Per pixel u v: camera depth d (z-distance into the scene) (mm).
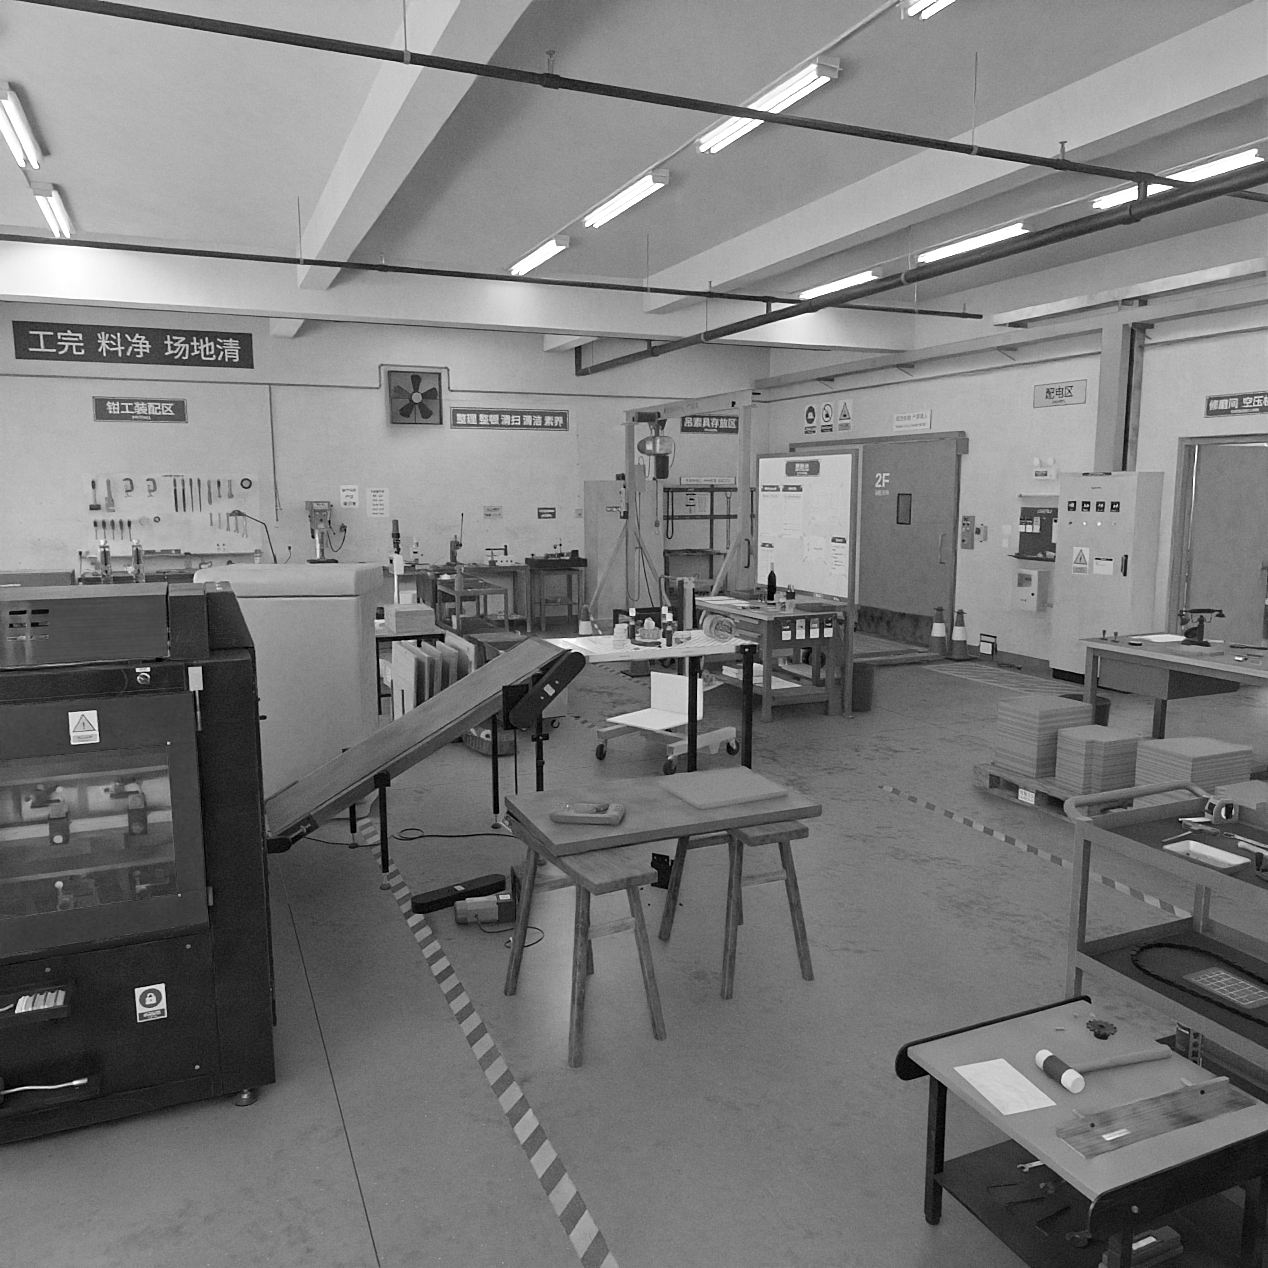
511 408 12329
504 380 12256
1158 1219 2215
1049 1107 2090
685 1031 3235
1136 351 8345
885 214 6340
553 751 6671
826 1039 3186
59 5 3218
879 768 6246
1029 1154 2432
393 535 11544
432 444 12013
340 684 5215
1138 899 4256
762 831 3383
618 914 4122
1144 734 7080
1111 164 6240
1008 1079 2189
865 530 11855
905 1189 2505
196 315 10837
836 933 3941
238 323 11009
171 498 10956
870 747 6749
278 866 4657
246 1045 2826
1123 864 4650
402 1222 2397
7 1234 2363
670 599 13048
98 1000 2654
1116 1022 2421
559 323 9383
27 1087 2564
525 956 3756
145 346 10667
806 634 7562
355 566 5383
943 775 6090
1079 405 9013
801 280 9720
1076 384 9021
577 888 3061
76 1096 2571
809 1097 2883
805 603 7682
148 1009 2706
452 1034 3221
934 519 10749
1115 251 8557
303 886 4422
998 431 9926
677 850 3823
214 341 10922
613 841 3224
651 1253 2298
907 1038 3190
